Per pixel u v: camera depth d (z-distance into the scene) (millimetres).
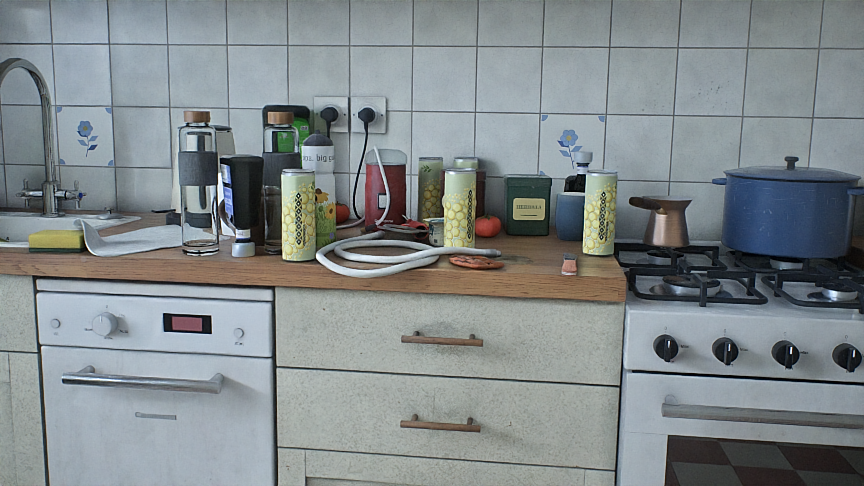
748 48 1774
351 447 1423
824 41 1751
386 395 1399
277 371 1418
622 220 1867
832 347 1255
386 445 1414
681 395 1292
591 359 1342
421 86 1878
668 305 1326
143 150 1991
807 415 1214
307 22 1889
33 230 1867
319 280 1363
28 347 1475
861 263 1614
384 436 1412
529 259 1445
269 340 1406
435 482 1413
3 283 1461
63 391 1477
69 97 1994
